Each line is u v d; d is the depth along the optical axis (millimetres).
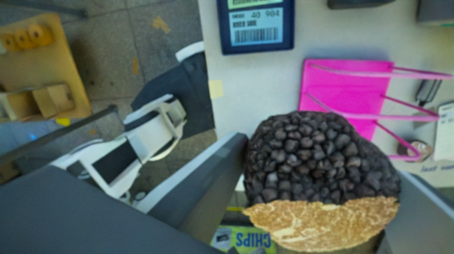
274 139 57
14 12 1156
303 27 315
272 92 369
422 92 312
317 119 57
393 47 306
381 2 245
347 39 313
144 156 566
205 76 984
